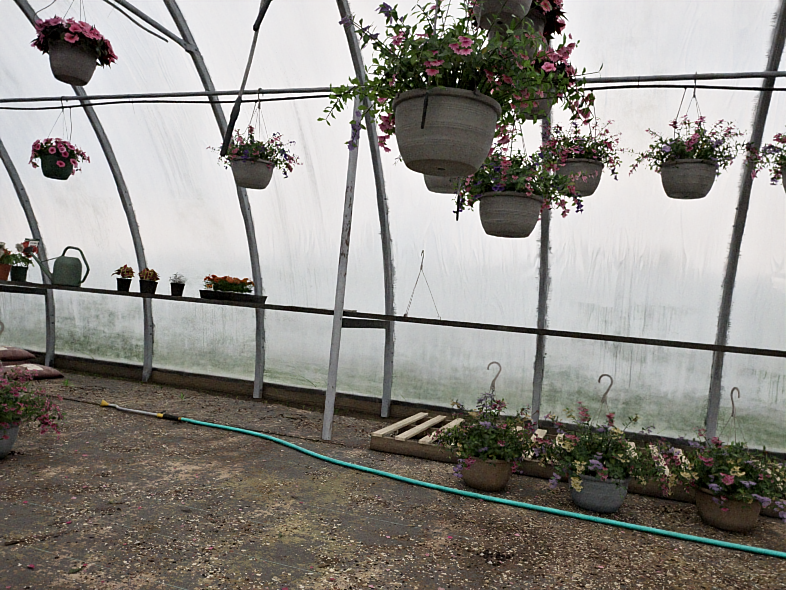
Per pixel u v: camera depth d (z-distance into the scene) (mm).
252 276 5444
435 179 3883
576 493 3053
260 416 4755
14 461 2991
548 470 3590
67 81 3497
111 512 2424
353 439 4212
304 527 2451
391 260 5011
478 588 2033
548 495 3243
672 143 3328
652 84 3644
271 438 3941
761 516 3212
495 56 1556
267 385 5636
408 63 1665
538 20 2617
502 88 1573
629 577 2240
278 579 1967
